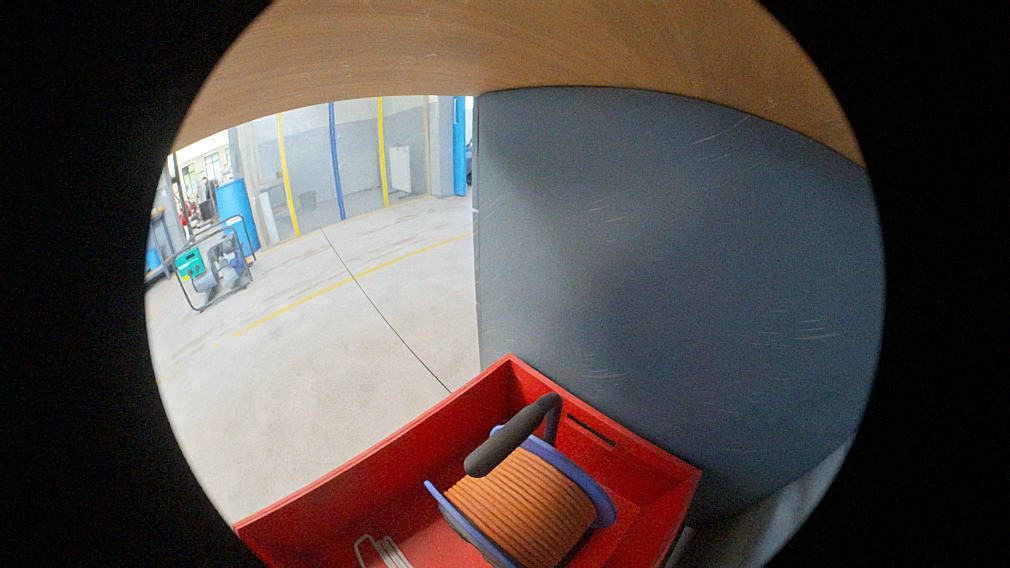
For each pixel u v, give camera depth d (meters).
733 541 0.186
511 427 0.230
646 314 0.282
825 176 0.096
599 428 0.371
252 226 1.756
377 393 0.839
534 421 0.239
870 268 0.077
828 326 0.124
